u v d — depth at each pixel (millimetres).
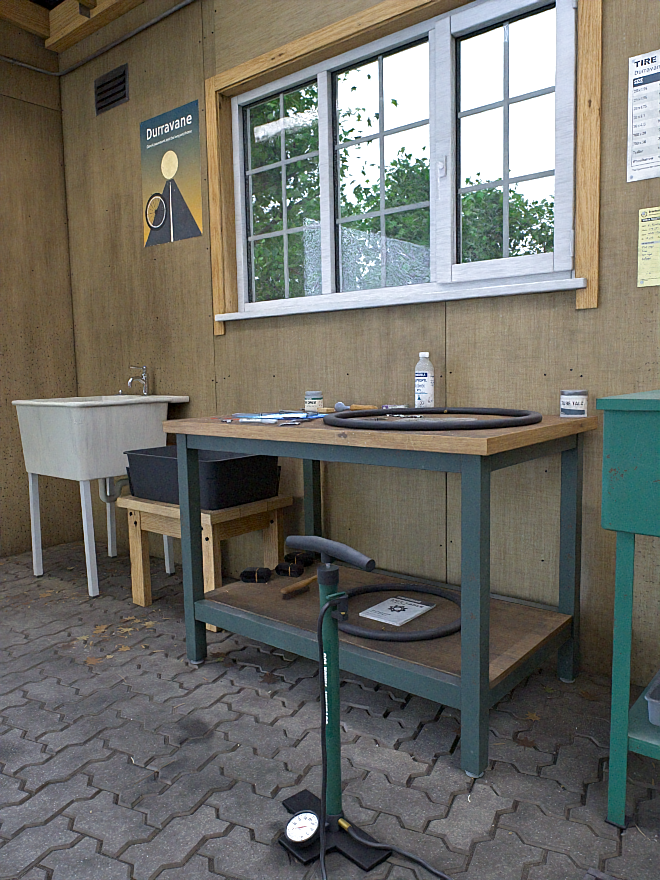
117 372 3629
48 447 2999
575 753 1687
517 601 2163
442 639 1872
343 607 1328
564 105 2054
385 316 2489
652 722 1425
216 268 3030
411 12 2296
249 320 2946
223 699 2009
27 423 3090
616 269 1956
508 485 2241
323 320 2679
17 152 3565
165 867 1332
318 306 2642
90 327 3756
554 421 1841
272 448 1919
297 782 1606
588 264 1993
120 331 3575
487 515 1539
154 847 1382
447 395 2355
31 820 1472
